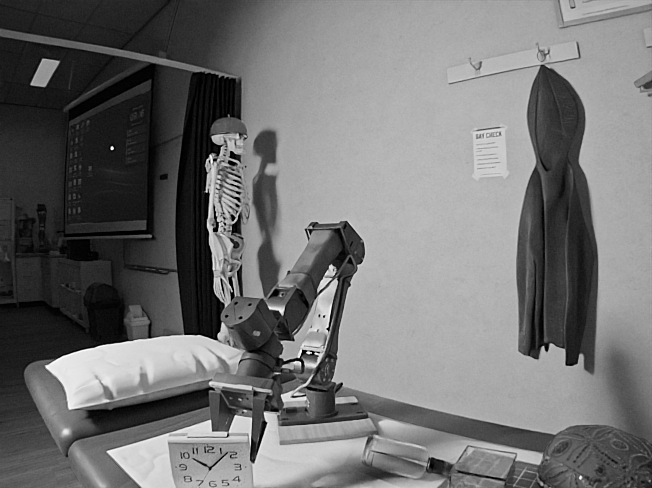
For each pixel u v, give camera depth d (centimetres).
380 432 77.2
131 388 84.8
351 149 219.0
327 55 230.2
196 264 259.3
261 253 270.8
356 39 215.6
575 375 142.2
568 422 142.5
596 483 42.9
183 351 101.7
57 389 92.4
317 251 80.9
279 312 67.2
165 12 386.9
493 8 162.2
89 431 74.6
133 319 377.3
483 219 170.4
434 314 186.4
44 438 186.0
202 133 263.6
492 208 167.6
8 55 430.5
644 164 125.0
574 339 132.1
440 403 183.2
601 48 132.4
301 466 64.7
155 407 88.8
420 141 190.7
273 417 85.6
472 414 172.0
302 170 244.3
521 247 156.2
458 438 72.4
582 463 46.2
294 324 72.3
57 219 677.4
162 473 59.8
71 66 502.8
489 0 163.1
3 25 360.9
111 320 418.7
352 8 217.0
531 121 151.8
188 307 265.0
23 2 328.1
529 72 153.9
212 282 266.4
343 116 222.6
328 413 81.1
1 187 596.6
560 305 138.5
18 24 365.5
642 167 125.6
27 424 198.6
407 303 196.3
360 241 91.4
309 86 240.2
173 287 357.9
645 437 121.0
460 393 176.5
